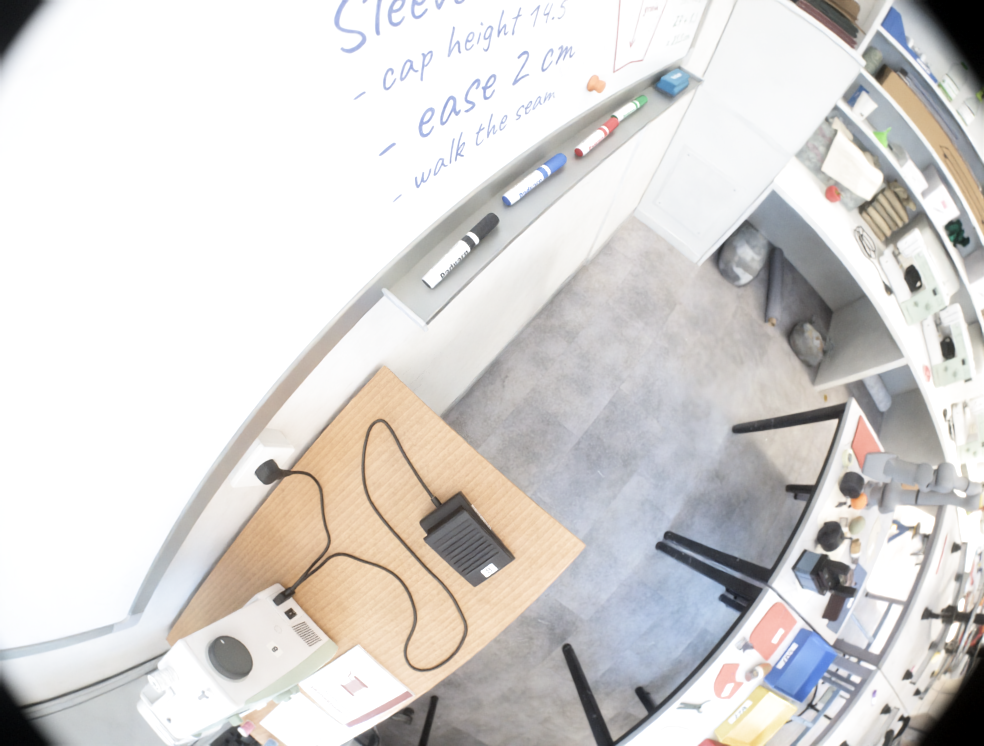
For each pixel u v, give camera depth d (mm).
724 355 1490
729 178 1071
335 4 108
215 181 145
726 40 590
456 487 535
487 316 952
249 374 291
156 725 152
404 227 341
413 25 156
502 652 1193
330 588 492
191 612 461
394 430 560
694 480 1352
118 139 74
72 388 116
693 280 1594
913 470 366
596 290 1587
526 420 1449
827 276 1424
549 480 1384
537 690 1129
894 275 742
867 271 804
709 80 782
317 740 382
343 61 148
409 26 155
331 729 400
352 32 133
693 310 1552
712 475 1352
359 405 572
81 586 149
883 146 503
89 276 101
